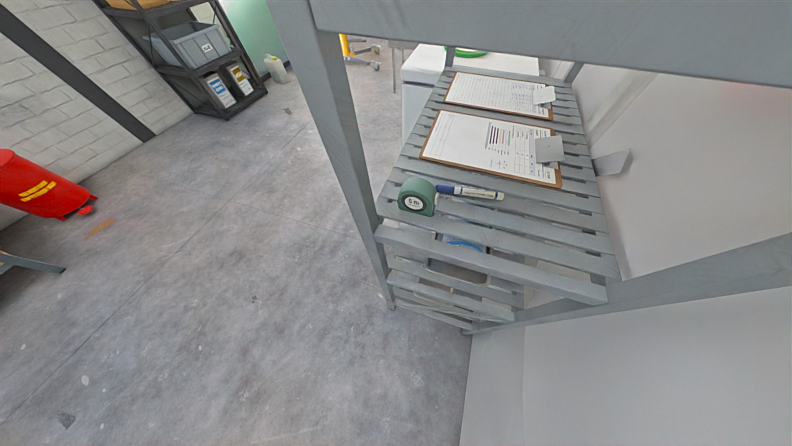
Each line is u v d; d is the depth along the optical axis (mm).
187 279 1229
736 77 90
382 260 485
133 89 1786
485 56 962
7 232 1396
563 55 101
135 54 1746
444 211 382
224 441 858
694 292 216
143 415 900
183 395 938
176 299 1166
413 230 707
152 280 1224
